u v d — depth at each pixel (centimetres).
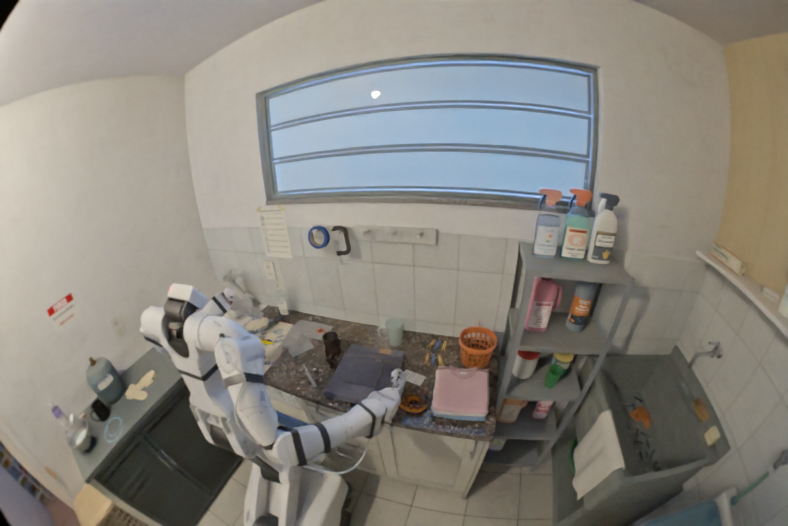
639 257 91.3
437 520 113.0
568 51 67.5
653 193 78.8
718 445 41.9
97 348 78.7
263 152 123.8
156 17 41.0
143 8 30.9
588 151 86.6
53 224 49.8
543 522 99.6
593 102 76.3
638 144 73.5
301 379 109.9
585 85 75.4
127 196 96.6
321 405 100.3
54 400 40.6
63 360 53.7
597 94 74.1
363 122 108.0
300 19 84.8
